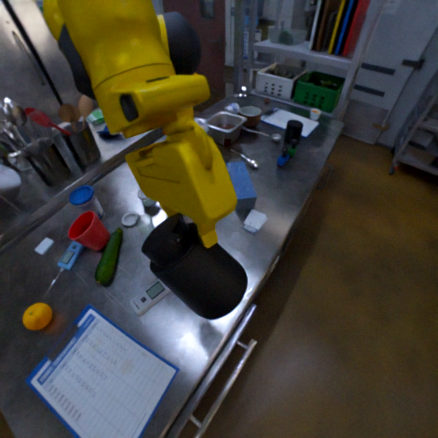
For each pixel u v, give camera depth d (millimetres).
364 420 961
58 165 790
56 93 2057
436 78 1875
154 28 182
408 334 1213
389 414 971
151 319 552
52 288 598
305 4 1810
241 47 1237
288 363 1156
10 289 590
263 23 1879
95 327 527
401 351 1154
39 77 1837
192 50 268
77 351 487
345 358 1153
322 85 1508
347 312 1330
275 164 966
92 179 906
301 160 987
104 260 610
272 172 930
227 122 1115
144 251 254
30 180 855
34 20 1633
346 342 1211
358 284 1452
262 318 1333
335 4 1062
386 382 1060
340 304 1367
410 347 1165
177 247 250
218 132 1010
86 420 400
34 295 581
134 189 872
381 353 1155
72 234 636
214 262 266
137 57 173
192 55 272
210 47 2358
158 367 473
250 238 717
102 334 517
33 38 1678
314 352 1187
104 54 168
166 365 476
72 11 153
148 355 490
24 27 1603
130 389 440
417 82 1978
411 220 1817
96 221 635
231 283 277
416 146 2217
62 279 618
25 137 1956
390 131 2435
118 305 574
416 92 2034
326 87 1392
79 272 635
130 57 171
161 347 507
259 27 1923
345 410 991
